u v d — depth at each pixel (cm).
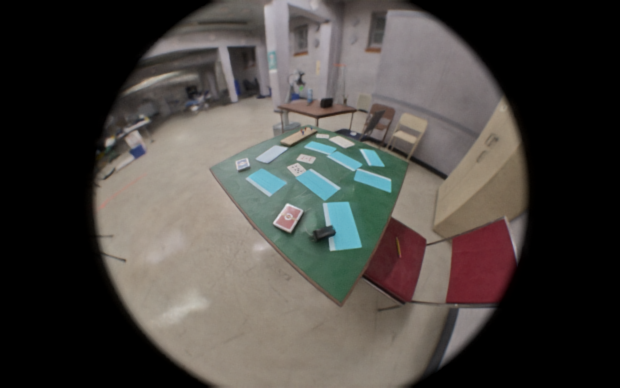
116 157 261.9
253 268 90.0
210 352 44.7
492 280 18.8
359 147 77.3
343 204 46.0
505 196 47.3
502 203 50.3
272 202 45.9
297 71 142.1
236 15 250.7
